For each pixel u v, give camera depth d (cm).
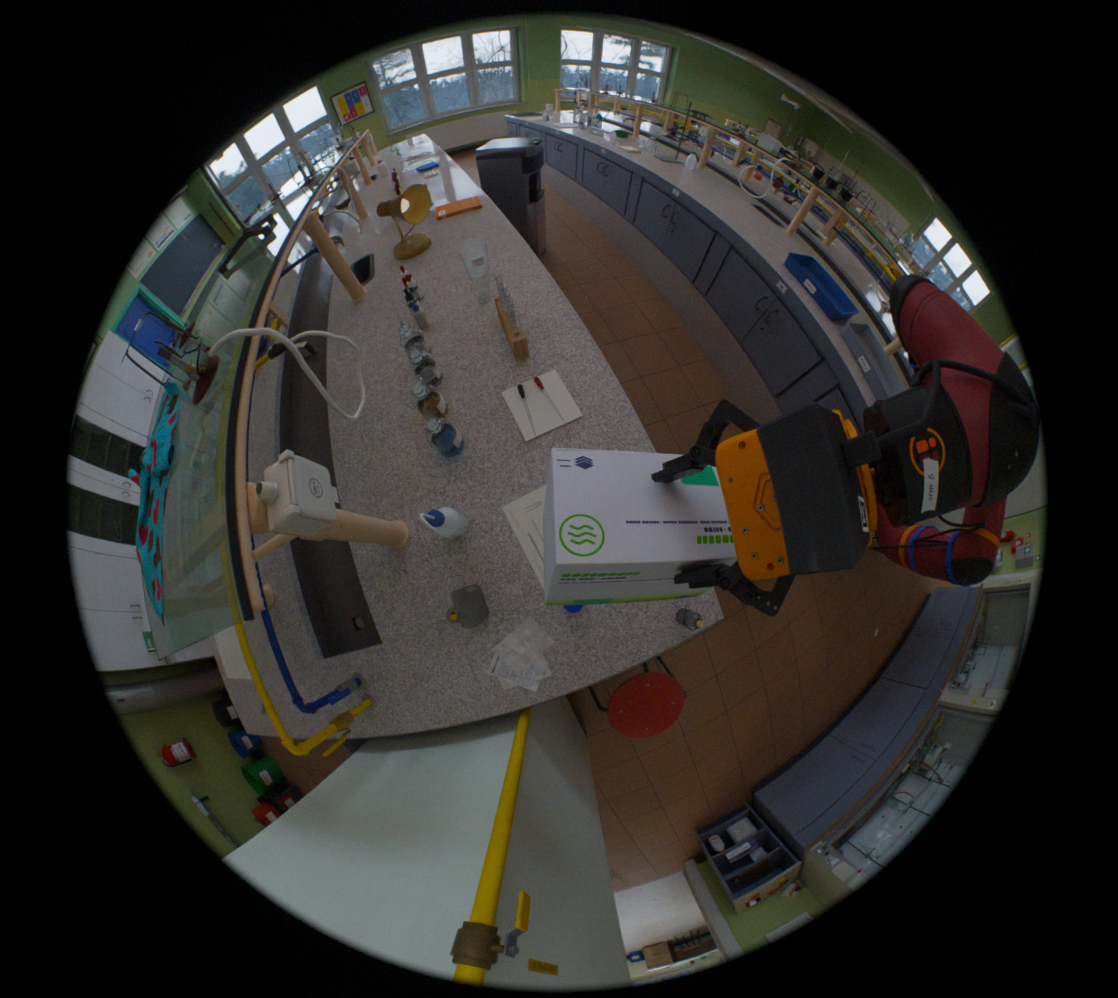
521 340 66.9
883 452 10.2
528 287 79.6
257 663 58.8
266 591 61.3
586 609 64.5
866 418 12.0
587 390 73.1
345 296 81.8
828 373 91.6
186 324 25.2
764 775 124.0
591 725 137.3
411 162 113.5
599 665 62.3
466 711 60.0
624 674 142.6
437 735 65.8
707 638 145.2
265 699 29.2
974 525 11.3
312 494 29.4
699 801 123.1
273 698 56.9
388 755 55.6
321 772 121.1
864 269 101.5
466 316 77.6
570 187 187.7
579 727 123.5
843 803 50.4
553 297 78.7
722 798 122.3
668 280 166.3
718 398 168.8
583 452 27.6
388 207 60.9
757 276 100.4
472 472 69.5
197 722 65.2
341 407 73.0
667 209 121.0
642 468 27.1
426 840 23.6
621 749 134.1
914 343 8.9
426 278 81.4
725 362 159.7
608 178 140.2
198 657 90.8
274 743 121.5
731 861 72.0
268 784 87.4
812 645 141.8
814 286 79.3
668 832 117.6
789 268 85.9
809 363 100.0
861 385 77.0
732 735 133.1
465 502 68.4
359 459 70.2
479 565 66.0
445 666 61.9
